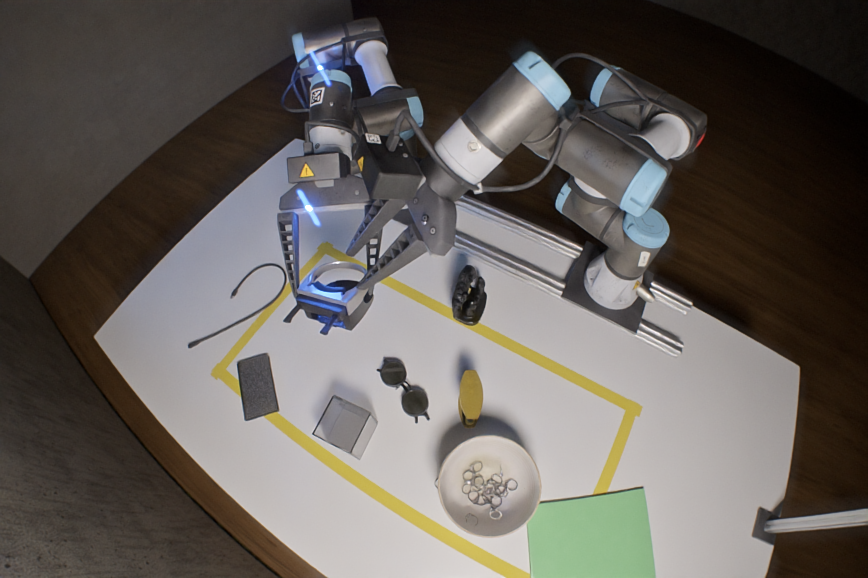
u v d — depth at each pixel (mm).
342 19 3440
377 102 577
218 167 2234
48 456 668
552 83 303
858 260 1750
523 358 746
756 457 602
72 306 1692
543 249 888
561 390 708
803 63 3690
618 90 471
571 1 4039
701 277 1692
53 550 431
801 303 1592
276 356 758
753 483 576
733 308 1592
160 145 2451
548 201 1962
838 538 968
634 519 563
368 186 348
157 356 758
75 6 1372
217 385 724
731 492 574
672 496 586
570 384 714
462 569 547
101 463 888
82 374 1412
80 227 2043
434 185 381
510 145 352
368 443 665
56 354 1306
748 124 2532
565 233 1843
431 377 731
